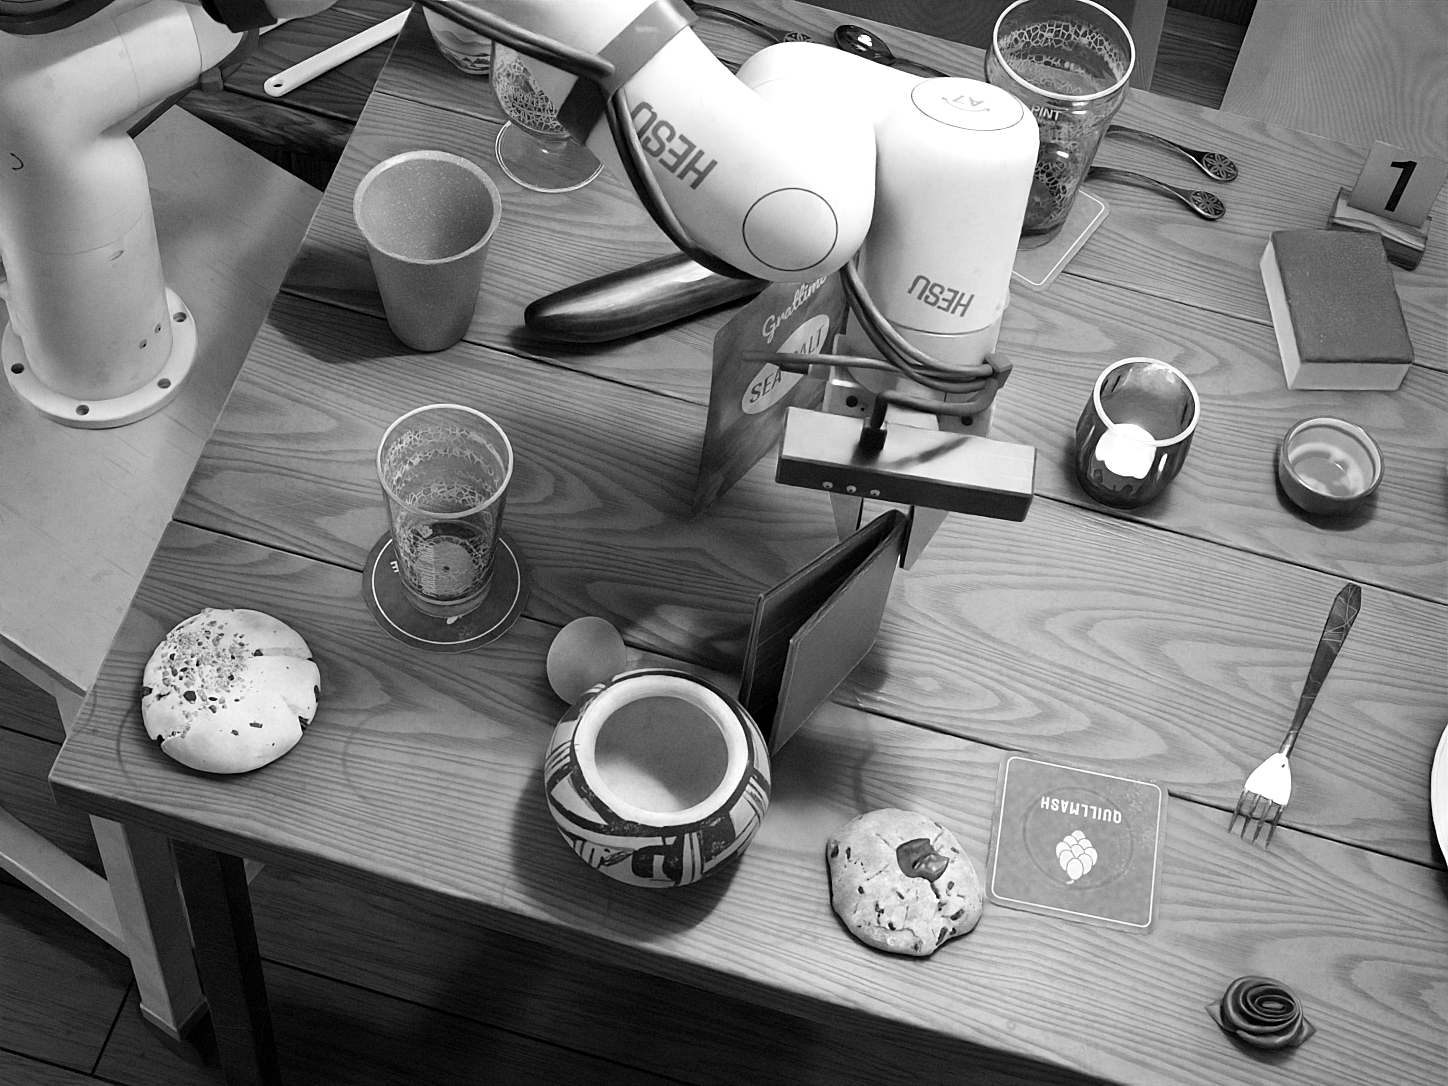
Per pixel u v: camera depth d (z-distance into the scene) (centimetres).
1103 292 152.7
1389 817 134.0
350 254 148.7
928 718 134.7
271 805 128.0
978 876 129.7
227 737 127.3
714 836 122.2
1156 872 130.6
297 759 129.7
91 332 149.8
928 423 117.6
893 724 134.3
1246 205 157.9
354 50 197.5
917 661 136.6
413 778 129.7
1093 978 127.1
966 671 136.6
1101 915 128.9
